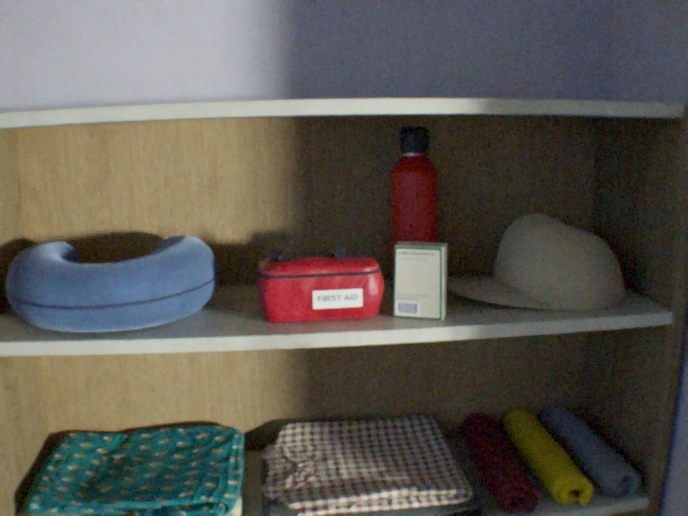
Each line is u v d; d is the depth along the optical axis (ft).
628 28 3.244
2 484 2.798
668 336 2.856
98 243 3.360
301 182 3.410
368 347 3.597
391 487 2.934
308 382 3.599
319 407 3.630
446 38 3.378
